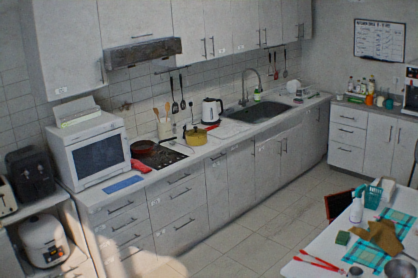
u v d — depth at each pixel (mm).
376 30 3670
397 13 3430
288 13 3571
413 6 3271
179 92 3263
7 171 2220
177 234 2840
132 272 2596
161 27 2556
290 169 3820
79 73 2206
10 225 2388
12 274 2025
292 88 4020
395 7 3421
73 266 2353
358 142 3745
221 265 2854
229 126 3241
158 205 2625
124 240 2474
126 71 2822
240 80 3801
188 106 3367
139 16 2403
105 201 2241
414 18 3312
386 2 3474
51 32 1999
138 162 2636
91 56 2234
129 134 2995
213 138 3037
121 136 2451
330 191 3762
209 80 3490
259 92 3864
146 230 2599
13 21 2091
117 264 2477
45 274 2217
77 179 2284
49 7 1943
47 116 2446
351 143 3812
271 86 4207
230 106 3764
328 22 4075
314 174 4131
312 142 4027
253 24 3239
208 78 3471
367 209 2136
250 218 3433
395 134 3398
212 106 3286
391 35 3563
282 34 3585
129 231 2488
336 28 4029
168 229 2756
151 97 3062
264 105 3933
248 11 3150
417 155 2537
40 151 2210
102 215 2296
